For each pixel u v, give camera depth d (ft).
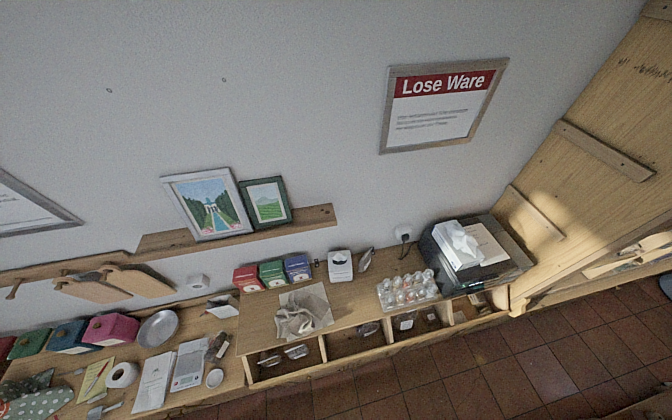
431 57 1.799
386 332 3.723
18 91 1.363
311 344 3.846
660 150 1.982
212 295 3.848
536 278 3.394
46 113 1.475
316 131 2.045
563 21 1.837
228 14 1.331
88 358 3.425
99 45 1.299
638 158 2.122
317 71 1.676
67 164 1.743
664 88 1.898
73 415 3.007
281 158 2.171
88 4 1.176
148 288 3.055
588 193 2.557
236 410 5.233
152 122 1.666
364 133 2.185
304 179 2.443
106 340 3.273
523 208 3.322
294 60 1.588
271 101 1.757
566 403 5.393
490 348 6.125
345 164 2.423
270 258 3.490
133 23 1.266
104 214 2.164
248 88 1.650
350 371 5.748
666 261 4.543
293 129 1.977
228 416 5.163
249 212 2.404
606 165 2.358
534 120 2.614
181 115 1.678
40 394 3.013
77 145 1.661
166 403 3.098
